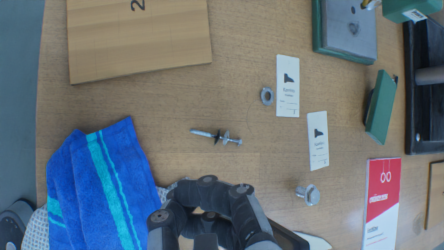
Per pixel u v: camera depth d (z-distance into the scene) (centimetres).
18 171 102.2
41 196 37.2
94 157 38.3
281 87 52.6
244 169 50.0
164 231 22.6
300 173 54.6
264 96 50.5
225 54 48.6
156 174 44.3
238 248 23.4
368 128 55.3
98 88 40.8
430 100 65.1
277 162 52.6
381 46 64.4
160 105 44.5
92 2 39.1
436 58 66.8
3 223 78.5
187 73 46.2
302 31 54.7
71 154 36.5
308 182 55.4
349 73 59.7
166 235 22.2
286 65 53.0
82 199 35.7
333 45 52.8
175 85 45.4
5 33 98.5
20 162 102.7
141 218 40.5
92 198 36.4
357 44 55.5
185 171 46.1
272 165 52.2
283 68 52.8
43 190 37.3
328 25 52.4
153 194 42.2
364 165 61.7
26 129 104.0
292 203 53.9
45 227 36.3
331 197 57.8
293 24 53.9
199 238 16.0
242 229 20.2
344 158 59.1
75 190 37.2
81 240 37.5
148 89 43.8
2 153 98.9
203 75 47.2
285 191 53.3
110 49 40.3
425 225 74.1
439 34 68.2
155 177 44.2
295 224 54.3
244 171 50.0
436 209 75.6
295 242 35.5
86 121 40.1
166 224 23.5
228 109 48.9
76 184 36.0
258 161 51.1
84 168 36.6
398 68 67.2
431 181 73.4
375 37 57.9
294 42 54.0
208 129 47.6
